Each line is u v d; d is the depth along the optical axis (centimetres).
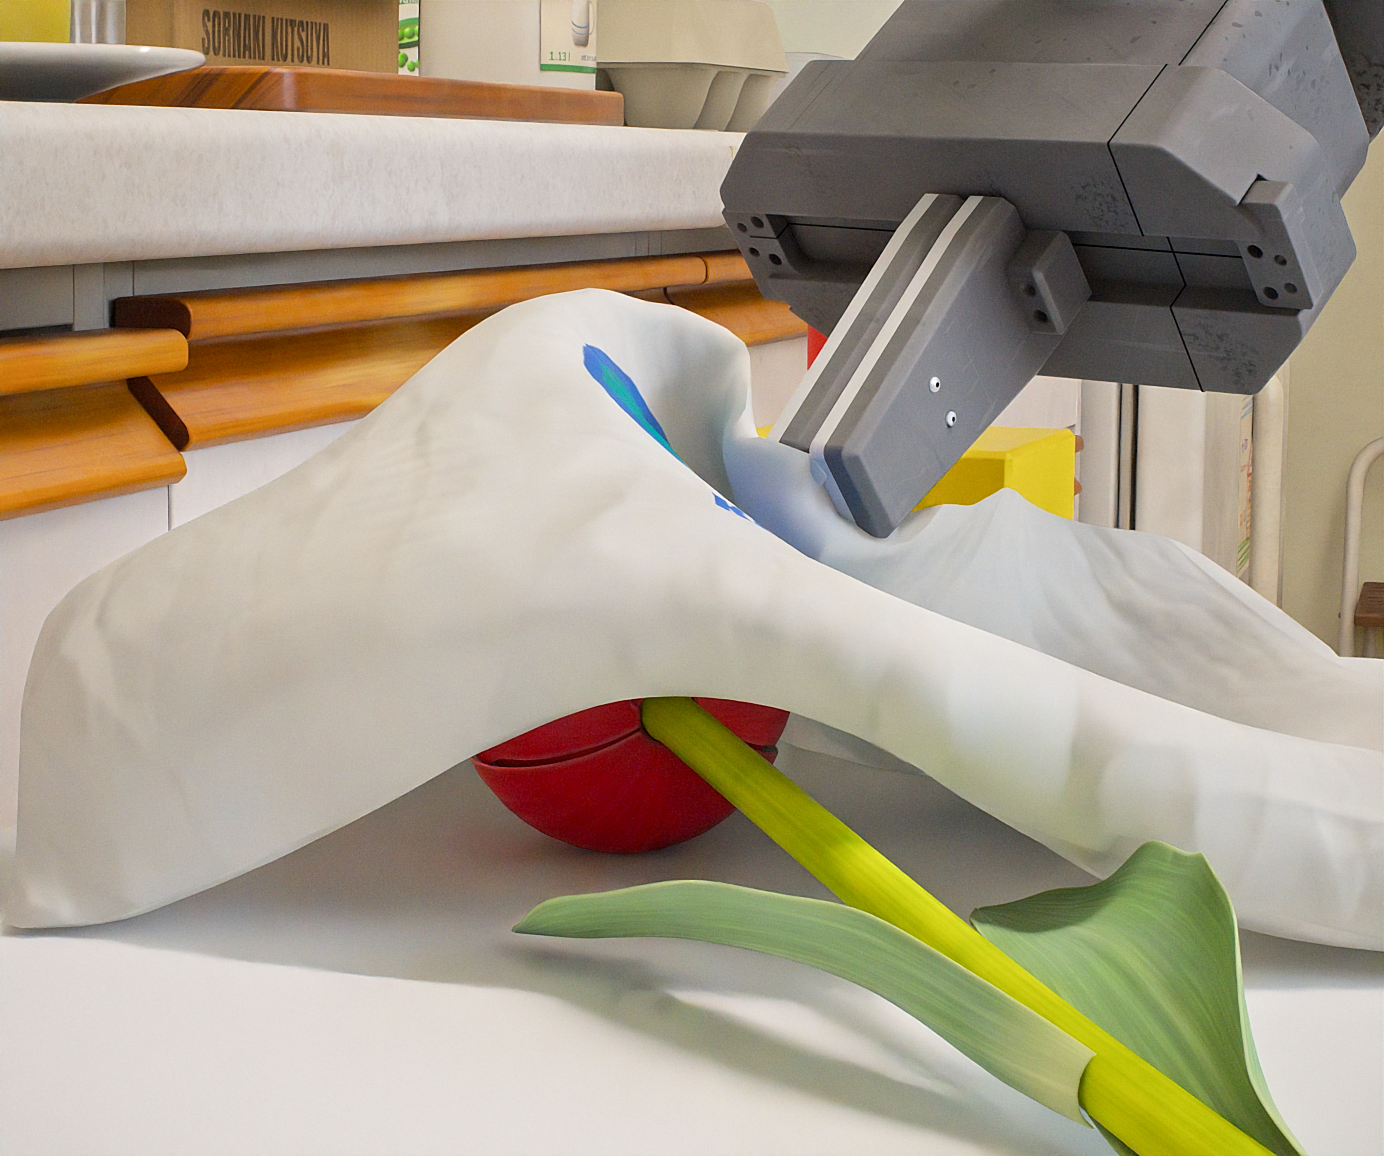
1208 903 38.6
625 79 151.8
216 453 89.7
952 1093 39.0
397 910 48.4
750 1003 43.2
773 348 146.6
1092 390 229.6
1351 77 59.6
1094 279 56.5
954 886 50.4
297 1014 42.3
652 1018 42.4
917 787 58.5
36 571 79.1
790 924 39.7
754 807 46.2
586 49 142.7
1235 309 54.1
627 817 51.3
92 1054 40.2
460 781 58.6
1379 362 363.1
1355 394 364.3
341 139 93.0
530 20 139.3
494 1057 40.4
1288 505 368.2
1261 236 52.4
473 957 45.5
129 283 88.3
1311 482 367.1
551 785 50.9
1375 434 364.2
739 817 55.7
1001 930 43.6
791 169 58.2
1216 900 38.2
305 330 98.4
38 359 77.4
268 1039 41.1
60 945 45.8
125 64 85.4
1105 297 55.9
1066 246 55.2
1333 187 53.7
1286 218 52.1
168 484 86.0
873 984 38.8
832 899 49.5
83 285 85.6
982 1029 37.1
